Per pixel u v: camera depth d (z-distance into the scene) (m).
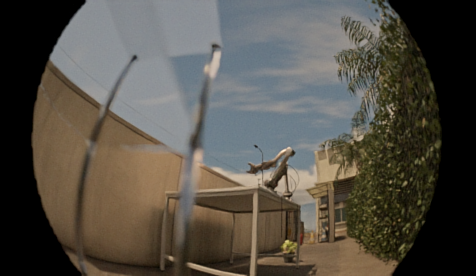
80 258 0.183
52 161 0.825
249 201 1.806
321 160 15.011
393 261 0.740
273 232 4.494
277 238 4.679
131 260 1.269
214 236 2.494
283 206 2.131
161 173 1.979
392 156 1.205
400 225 0.851
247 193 1.314
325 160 14.787
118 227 1.305
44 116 0.754
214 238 2.481
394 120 1.103
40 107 0.686
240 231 3.133
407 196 0.846
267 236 4.114
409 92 0.632
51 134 0.844
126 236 1.345
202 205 2.187
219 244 2.537
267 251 3.954
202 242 2.245
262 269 1.979
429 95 0.400
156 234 1.673
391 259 0.837
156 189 1.861
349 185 12.460
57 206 0.755
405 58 0.550
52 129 0.859
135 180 1.648
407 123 0.794
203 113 0.336
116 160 1.497
